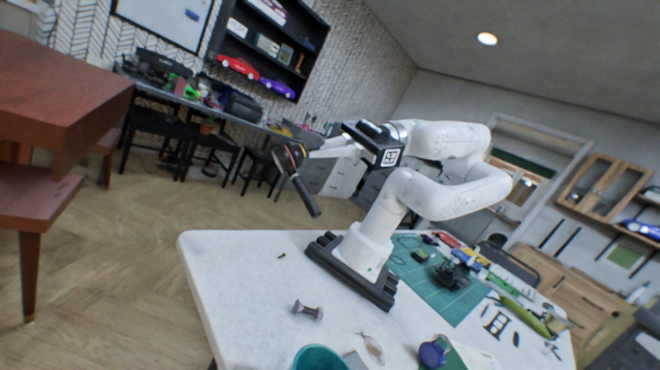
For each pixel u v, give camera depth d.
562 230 2.816
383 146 0.452
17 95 0.695
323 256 0.631
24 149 0.899
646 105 2.278
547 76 2.609
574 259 2.726
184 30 2.130
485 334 0.732
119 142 2.187
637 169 2.343
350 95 3.646
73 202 1.448
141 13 1.923
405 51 3.823
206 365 1.012
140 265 1.281
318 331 0.456
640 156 2.506
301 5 2.415
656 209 2.401
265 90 2.838
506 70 2.898
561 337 0.994
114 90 1.143
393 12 2.907
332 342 0.448
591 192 2.523
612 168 2.448
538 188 5.035
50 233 1.210
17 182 0.830
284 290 0.510
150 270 1.282
